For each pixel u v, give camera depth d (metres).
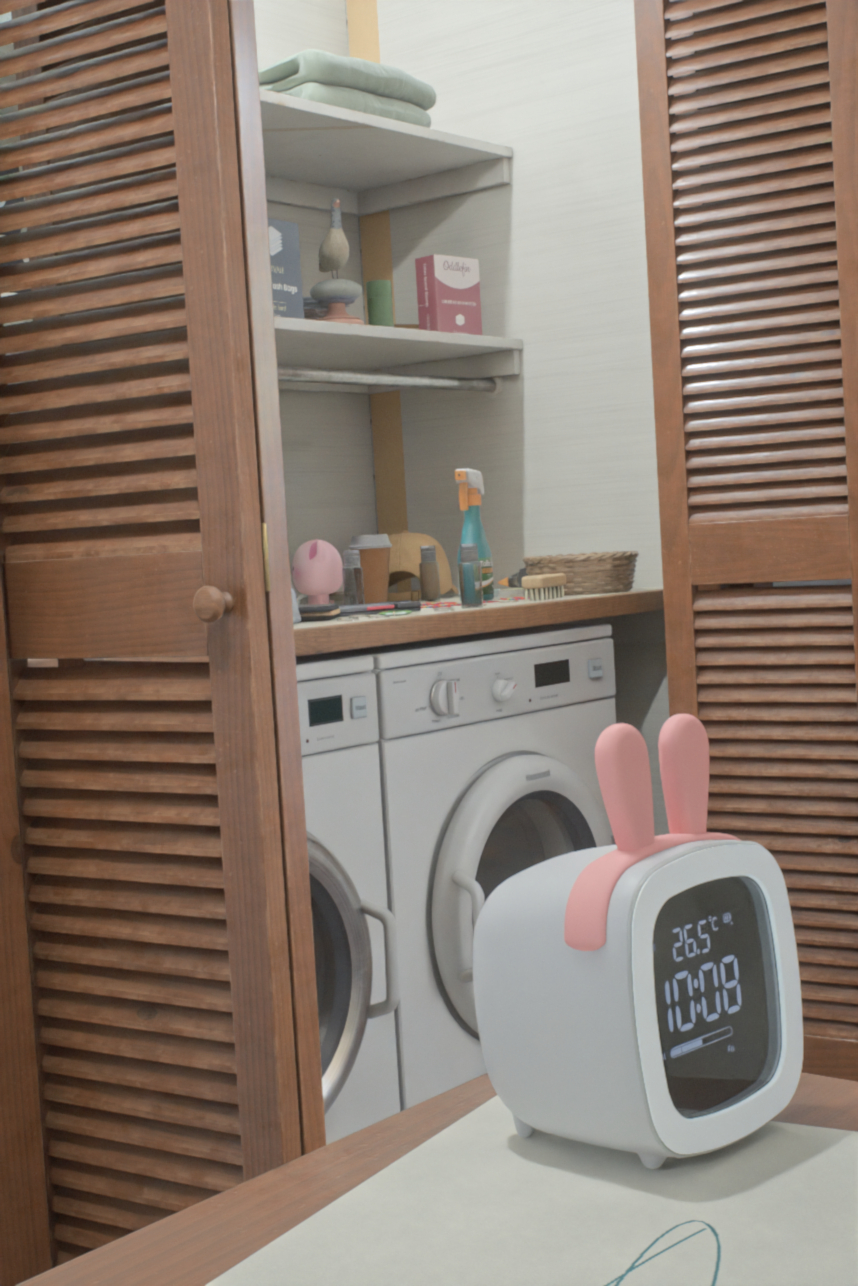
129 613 1.671
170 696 1.654
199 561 1.616
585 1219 0.463
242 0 1.590
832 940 2.735
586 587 2.928
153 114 1.623
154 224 1.616
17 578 1.752
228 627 1.603
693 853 0.499
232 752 1.613
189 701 1.665
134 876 1.700
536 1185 0.489
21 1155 1.738
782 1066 0.522
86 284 1.694
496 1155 0.515
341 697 2.379
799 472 2.702
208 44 1.558
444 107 3.346
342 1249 0.453
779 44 2.664
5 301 1.754
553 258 3.215
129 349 1.658
